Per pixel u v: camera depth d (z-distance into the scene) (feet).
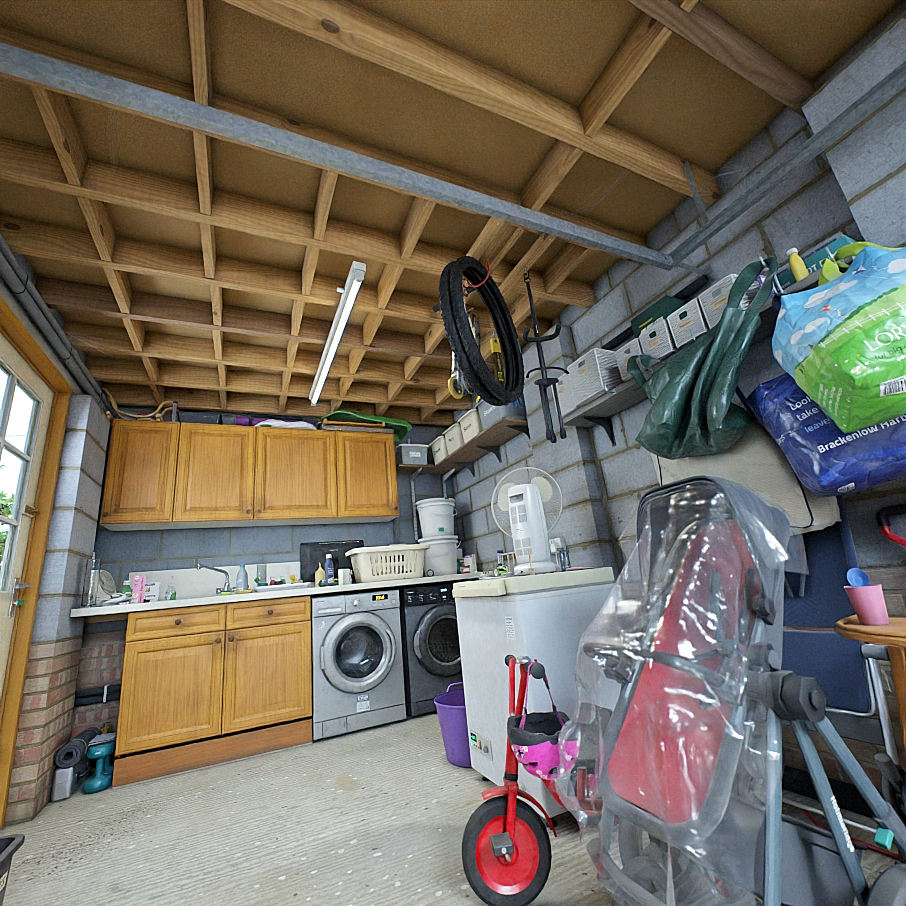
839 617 4.346
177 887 4.480
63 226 6.090
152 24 4.083
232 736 8.108
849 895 2.722
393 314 8.108
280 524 11.198
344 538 11.947
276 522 10.853
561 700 5.322
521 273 7.136
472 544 12.524
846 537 4.384
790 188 5.330
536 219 5.043
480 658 6.263
